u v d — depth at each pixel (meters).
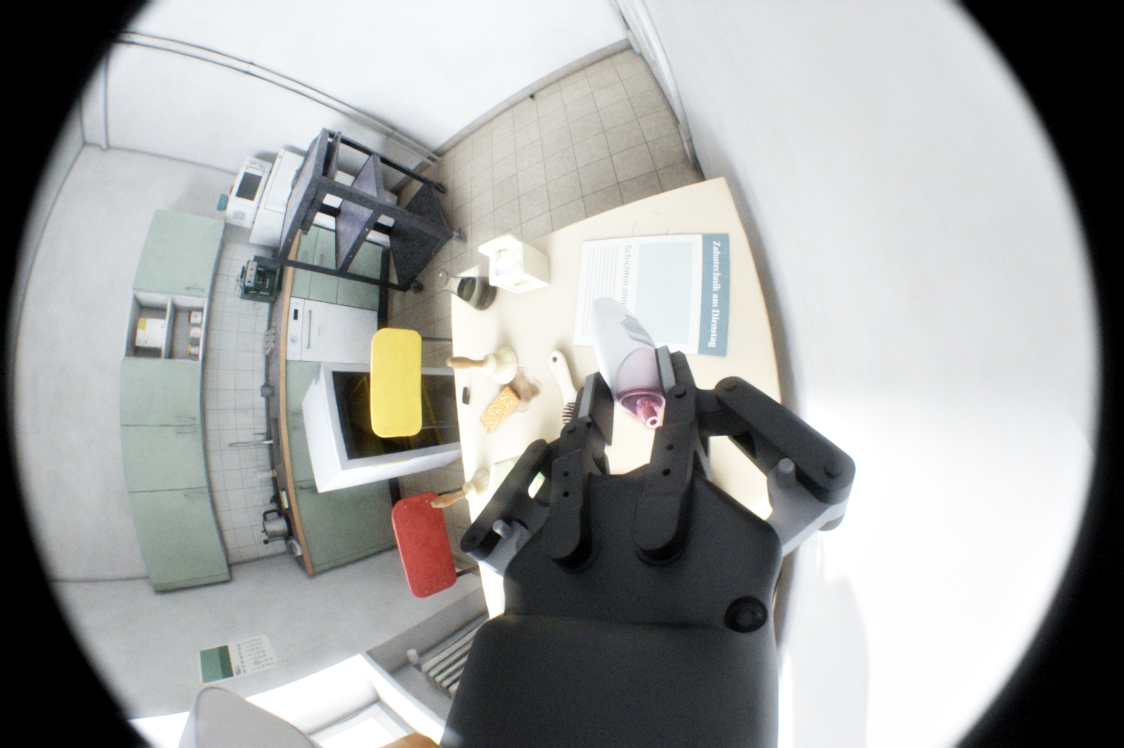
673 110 1.157
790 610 0.357
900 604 0.079
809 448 0.061
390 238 2.072
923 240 0.074
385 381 0.937
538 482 0.533
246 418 1.584
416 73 1.297
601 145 1.374
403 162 2.114
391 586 1.436
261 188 1.369
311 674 0.603
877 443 0.155
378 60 1.103
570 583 0.072
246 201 1.283
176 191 0.952
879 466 0.149
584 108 1.432
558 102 1.532
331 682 0.648
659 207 0.501
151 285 0.801
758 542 0.054
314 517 1.523
